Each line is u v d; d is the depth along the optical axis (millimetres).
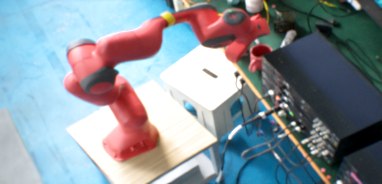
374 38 2437
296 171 2873
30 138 3100
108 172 2343
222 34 1883
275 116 2278
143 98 2520
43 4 3610
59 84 3274
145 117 2069
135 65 3301
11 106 3220
